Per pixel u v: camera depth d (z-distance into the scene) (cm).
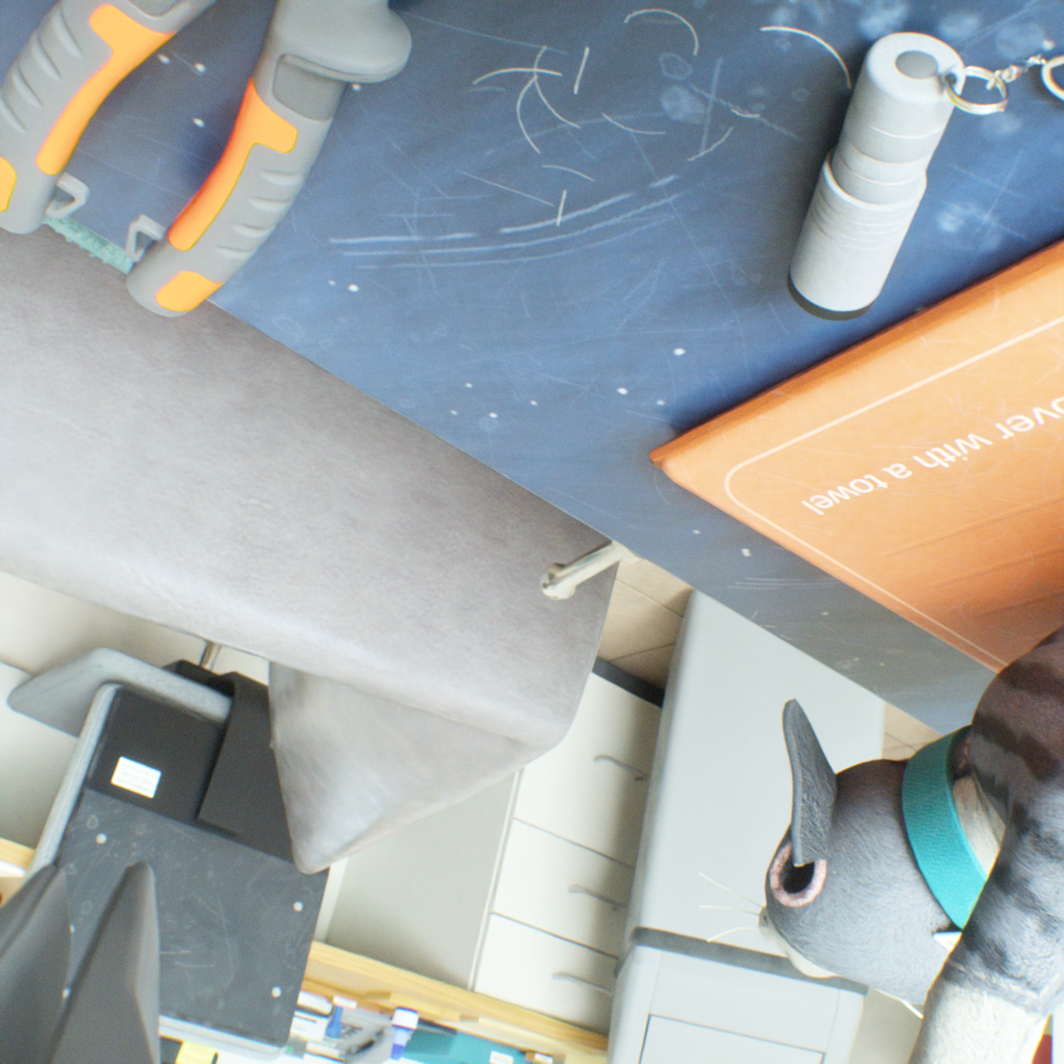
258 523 74.8
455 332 36.2
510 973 210.8
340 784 105.1
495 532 81.0
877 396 32.1
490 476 82.3
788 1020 180.3
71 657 244.3
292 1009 172.1
